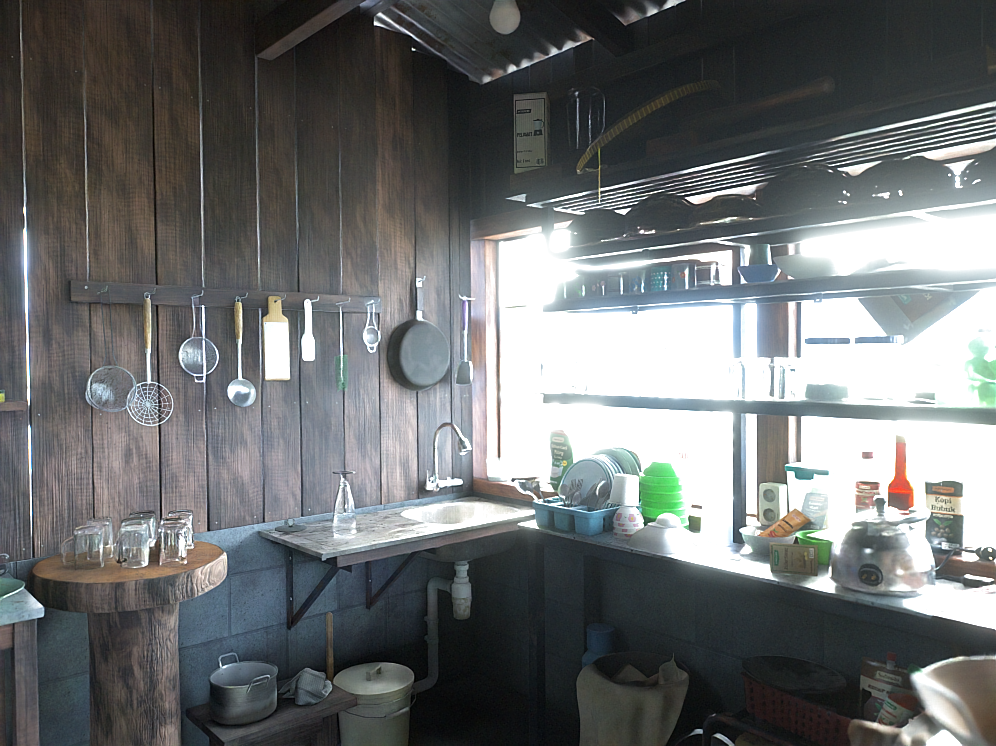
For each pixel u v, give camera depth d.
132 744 2.057
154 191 2.411
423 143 3.067
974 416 1.622
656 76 2.598
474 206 3.241
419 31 3.023
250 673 2.404
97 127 2.293
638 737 2.234
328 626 2.711
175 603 2.152
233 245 2.567
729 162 1.976
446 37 3.019
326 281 2.792
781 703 2.097
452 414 3.173
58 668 2.237
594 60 2.797
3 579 1.916
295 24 2.396
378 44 2.928
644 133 2.424
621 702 2.261
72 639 2.261
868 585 1.767
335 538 2.485
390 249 2.970
